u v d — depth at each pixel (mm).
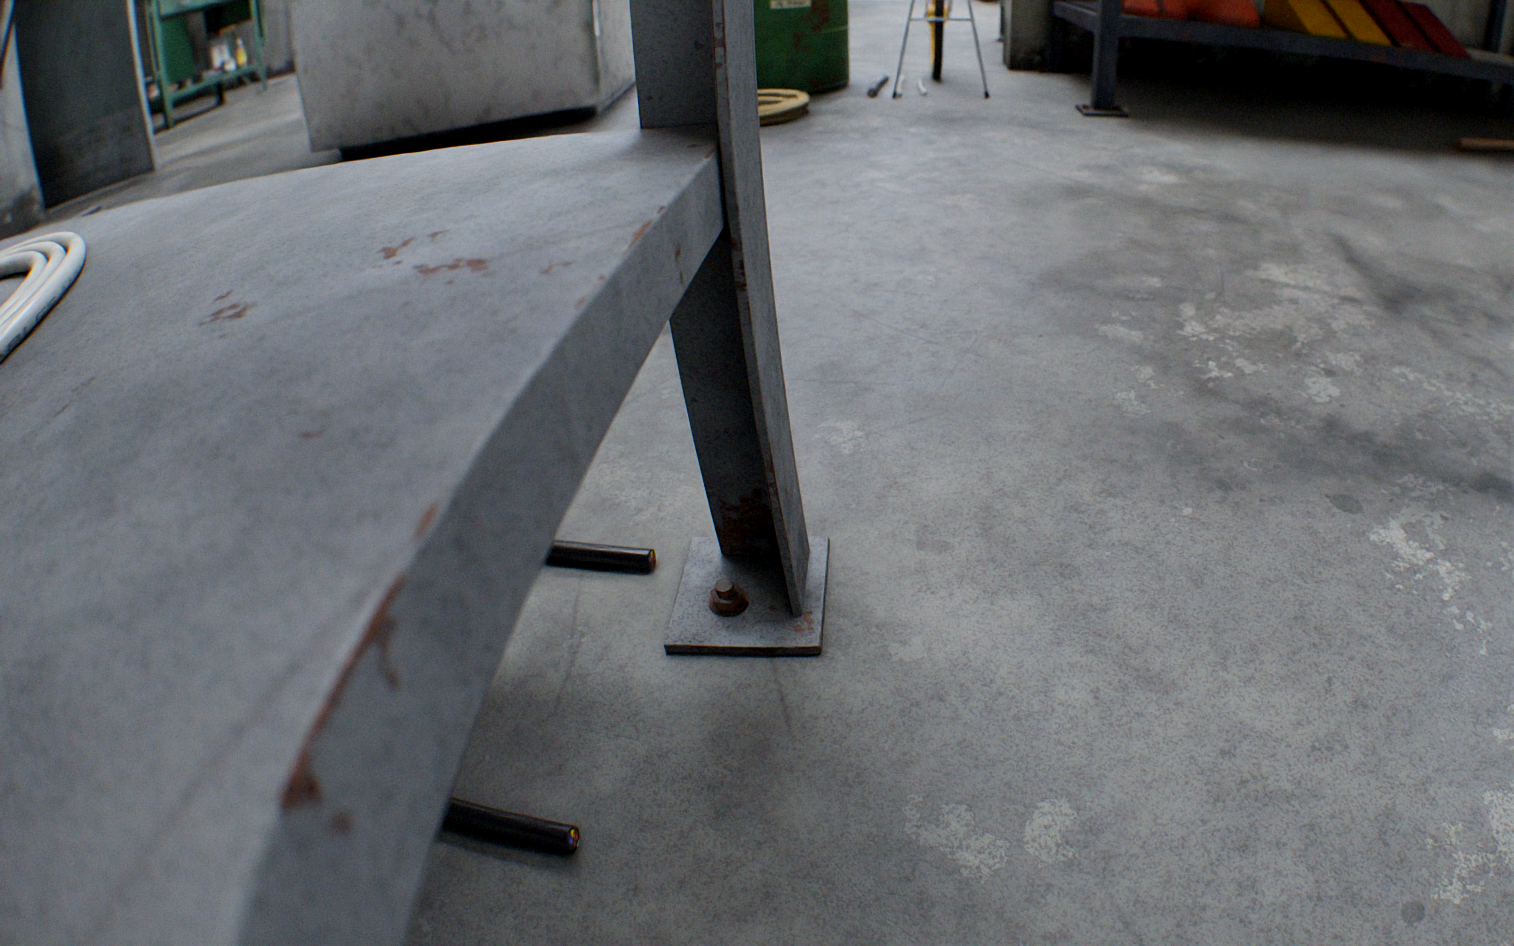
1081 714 319
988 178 1047
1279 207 999
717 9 223
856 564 399
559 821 242
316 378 107
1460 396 573
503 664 308
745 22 255
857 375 574
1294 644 354
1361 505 452
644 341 174
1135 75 2014
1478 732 294
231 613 59
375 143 1320
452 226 178
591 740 281
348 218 187
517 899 206
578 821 244
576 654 322
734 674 326
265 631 58
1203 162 1189
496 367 115
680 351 329
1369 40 1502
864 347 613
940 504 448
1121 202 975
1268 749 299
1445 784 272
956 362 597
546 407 119
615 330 155
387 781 60
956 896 239
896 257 782
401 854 58
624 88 1759
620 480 445
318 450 89
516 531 105
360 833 52
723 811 262
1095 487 467
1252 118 1568
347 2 1071
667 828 250
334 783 51
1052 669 342
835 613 367
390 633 68
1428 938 208
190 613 56
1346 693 324
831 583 385
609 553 374
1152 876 247
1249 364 611
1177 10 1454
